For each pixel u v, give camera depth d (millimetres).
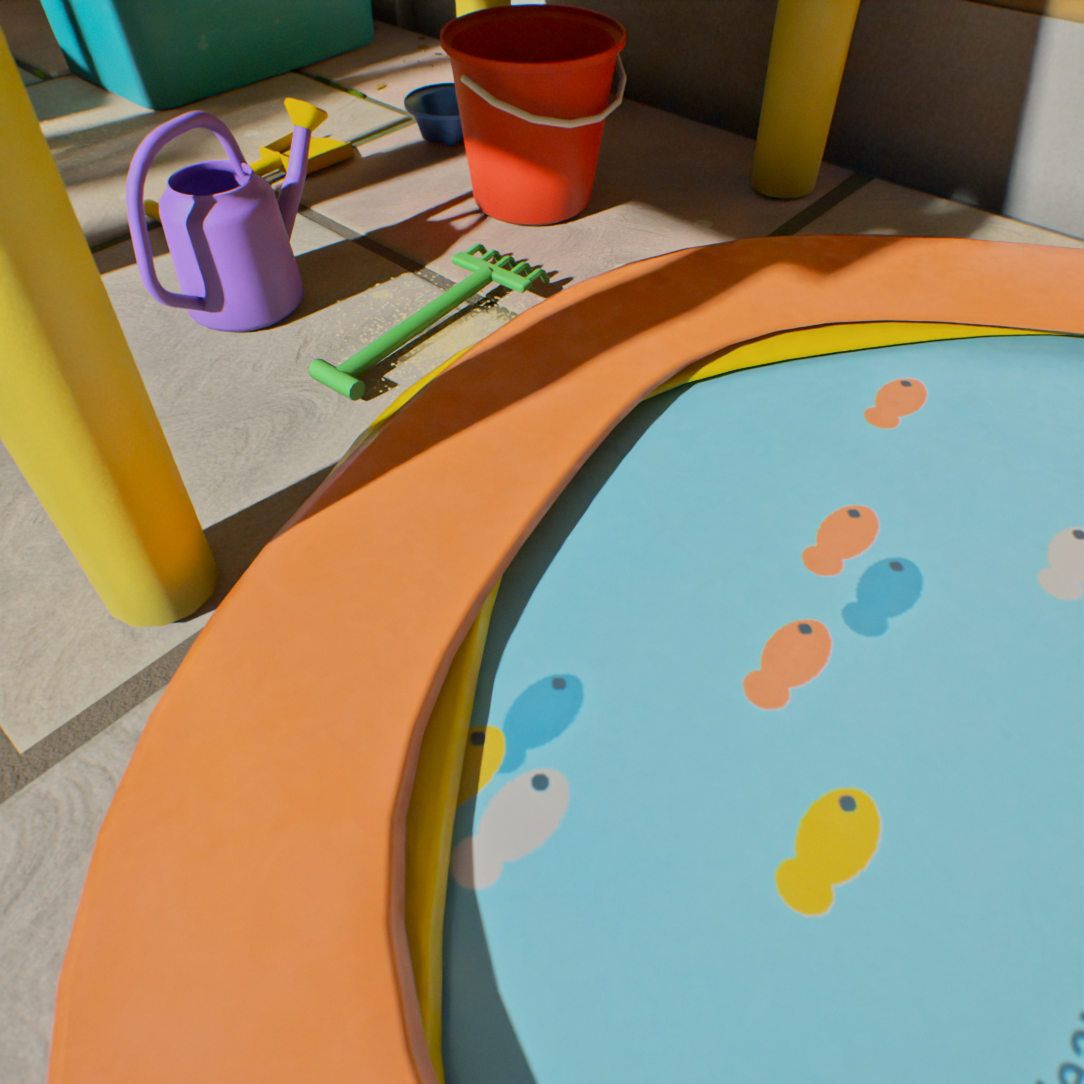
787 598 454
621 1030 313
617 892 347
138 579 416
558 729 400
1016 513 496
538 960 330
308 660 398
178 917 316
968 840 361
